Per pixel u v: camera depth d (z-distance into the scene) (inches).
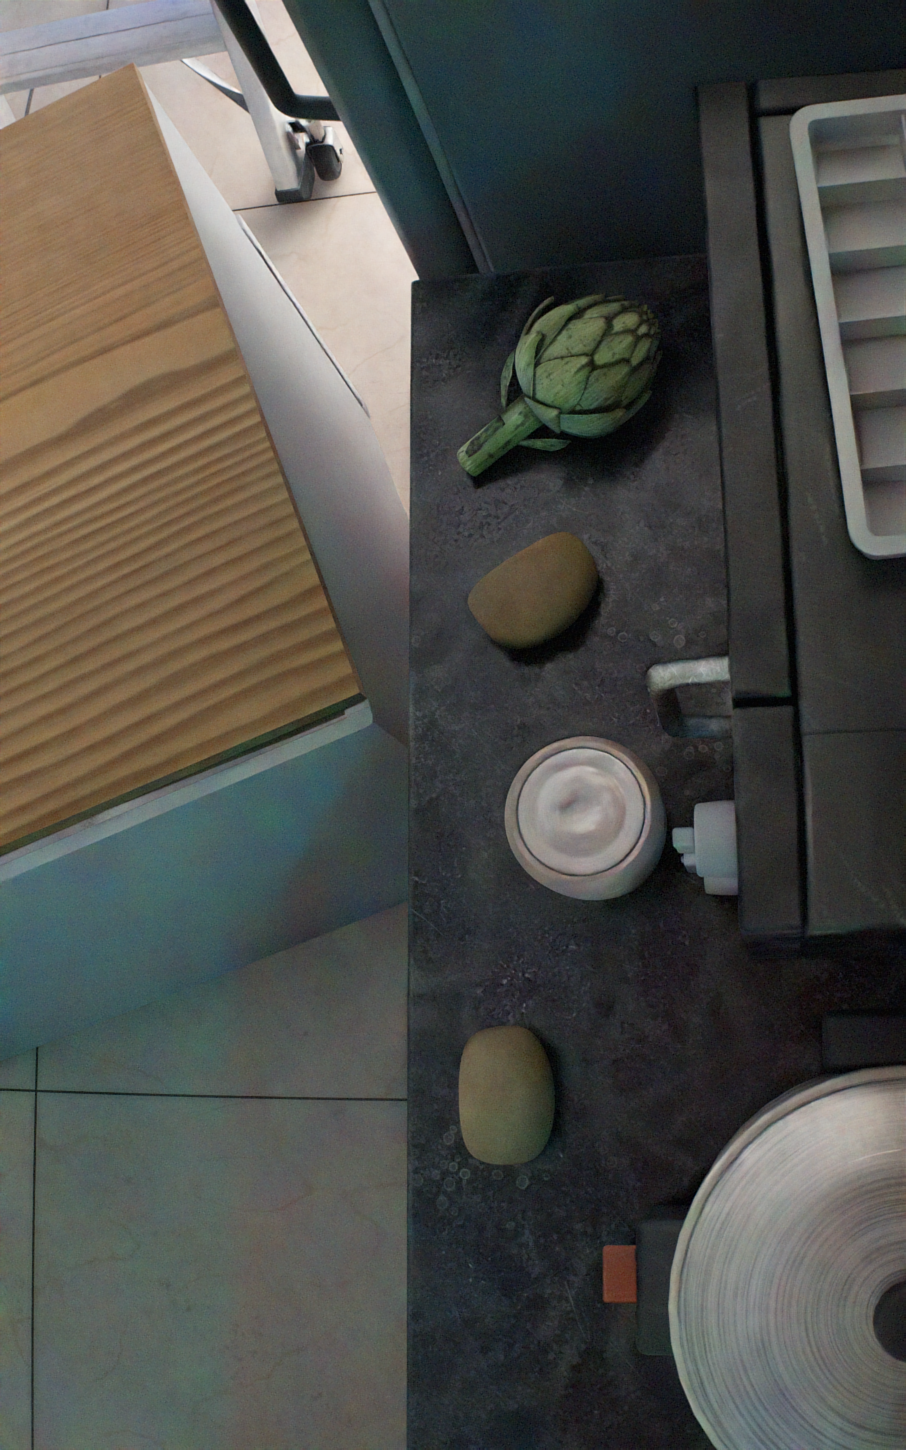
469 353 41.52
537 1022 37.54
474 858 38.71
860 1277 27.87
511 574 38.02
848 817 26.92
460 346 41.62
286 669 43.25
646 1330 31.58
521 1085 35.48
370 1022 72.04
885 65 36.15
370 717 43.33
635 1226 36.02
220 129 84.08
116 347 46.63
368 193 81.05
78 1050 74.97
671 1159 36.16
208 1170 72.31
